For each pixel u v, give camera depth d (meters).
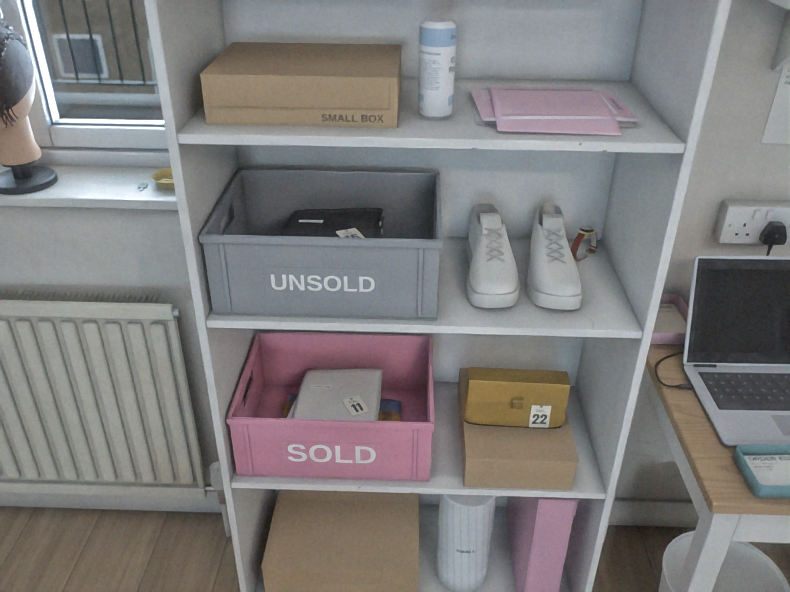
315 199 1.484
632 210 1.335
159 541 1.966
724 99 1.411
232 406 1.442
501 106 1.176
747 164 1.478
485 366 1.743
